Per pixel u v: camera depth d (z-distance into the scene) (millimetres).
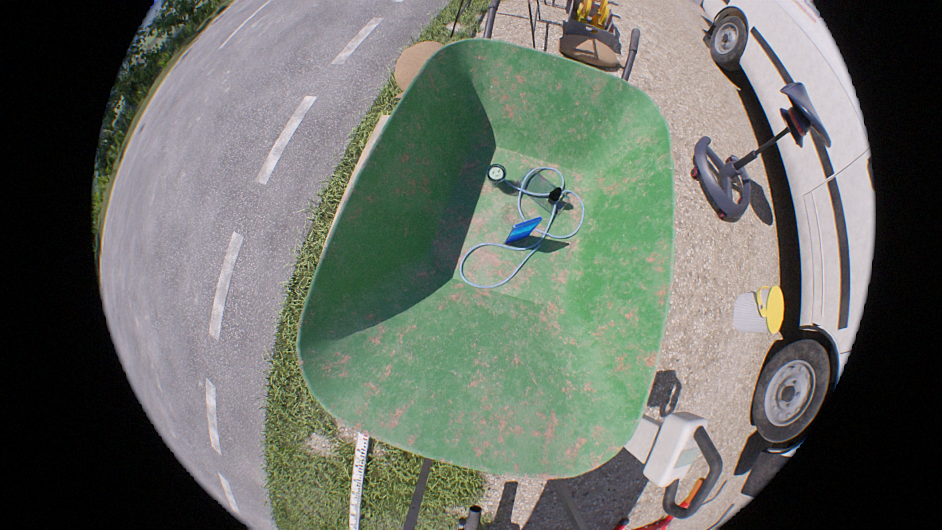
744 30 1163
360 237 452
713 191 1061
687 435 288
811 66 475
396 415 331
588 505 611
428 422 334
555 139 722
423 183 609
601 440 317
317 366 336
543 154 752
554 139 723
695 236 1073
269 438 629
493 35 1474
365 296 472
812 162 665
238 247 916
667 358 872
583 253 646
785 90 528
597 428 340
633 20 1780
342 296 422
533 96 655
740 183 1223
